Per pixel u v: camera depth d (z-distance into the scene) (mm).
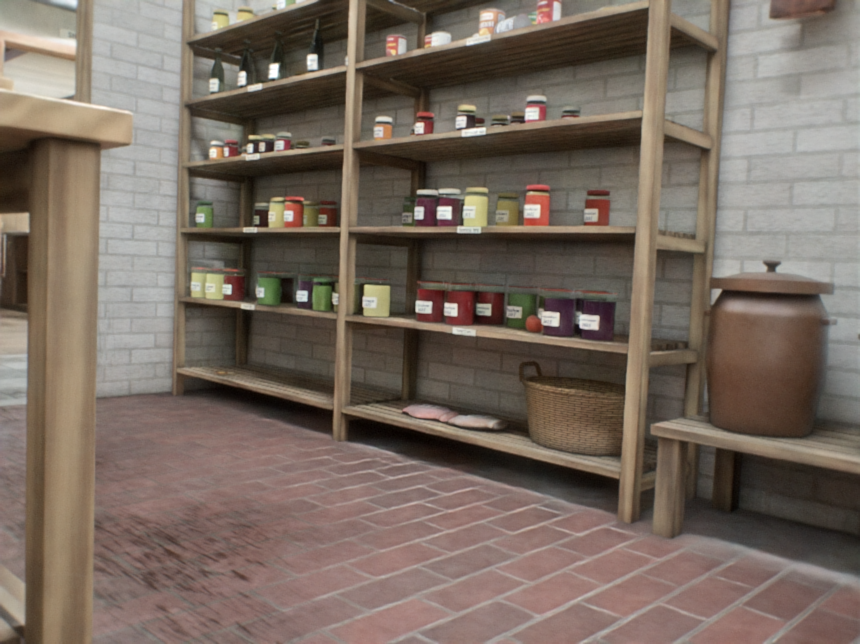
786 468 2376
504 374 3108
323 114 3846
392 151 3102
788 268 2363
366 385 3663
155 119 3961
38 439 934
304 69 3942
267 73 4157
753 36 2422
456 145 2880
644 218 2221
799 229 2340
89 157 932
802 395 2044
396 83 3224
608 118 2295
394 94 3469
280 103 3786
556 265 2933
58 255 915
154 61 3932
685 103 2577
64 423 935
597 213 2604
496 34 2572
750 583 1854
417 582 1772
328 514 2227
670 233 2392
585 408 2457
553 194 2937
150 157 3958
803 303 2037
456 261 3271
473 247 3207
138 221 3940
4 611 1052
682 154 2587
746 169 2445
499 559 1938
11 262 9099
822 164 2293
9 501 2202
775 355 2026
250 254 4289
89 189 935
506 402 3103
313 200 3909
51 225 907
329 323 3839
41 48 5142
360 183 3669
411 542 2030
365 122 3639
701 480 2561
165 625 1505
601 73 2789
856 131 2229
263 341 4219
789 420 2052
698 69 2545
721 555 2037
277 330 4131
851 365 2248
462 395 3260
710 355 2163
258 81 4000
